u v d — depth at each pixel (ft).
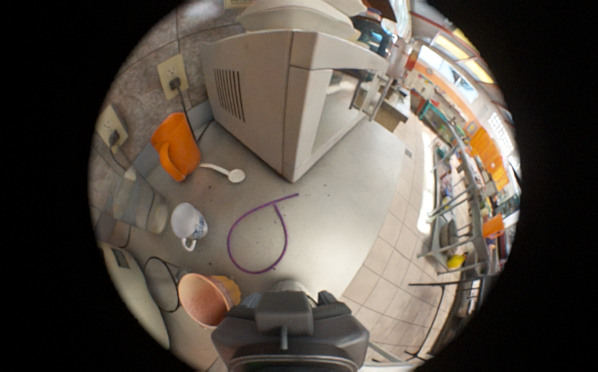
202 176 0.891
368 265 3.296
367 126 1.528
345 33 0.489
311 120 0.551
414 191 5.005
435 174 6.103
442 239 2.846
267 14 0.242
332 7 0.266
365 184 1.060
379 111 2.623
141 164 0.644
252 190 0.903
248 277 0.620
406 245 3.685
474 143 6.034
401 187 4.978
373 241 0.826
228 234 0.714
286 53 0.314
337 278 0.682
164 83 0.448
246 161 1.015
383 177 1.132
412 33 4.338
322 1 0.210
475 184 1.918
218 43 0.382
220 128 1.180
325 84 0.434
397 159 1.309
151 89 0.403
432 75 6.820
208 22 0.338
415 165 5.987
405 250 3.585
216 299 0.460
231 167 0.970
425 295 2.501
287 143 0.655
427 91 8.749
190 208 0.619
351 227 0.864
